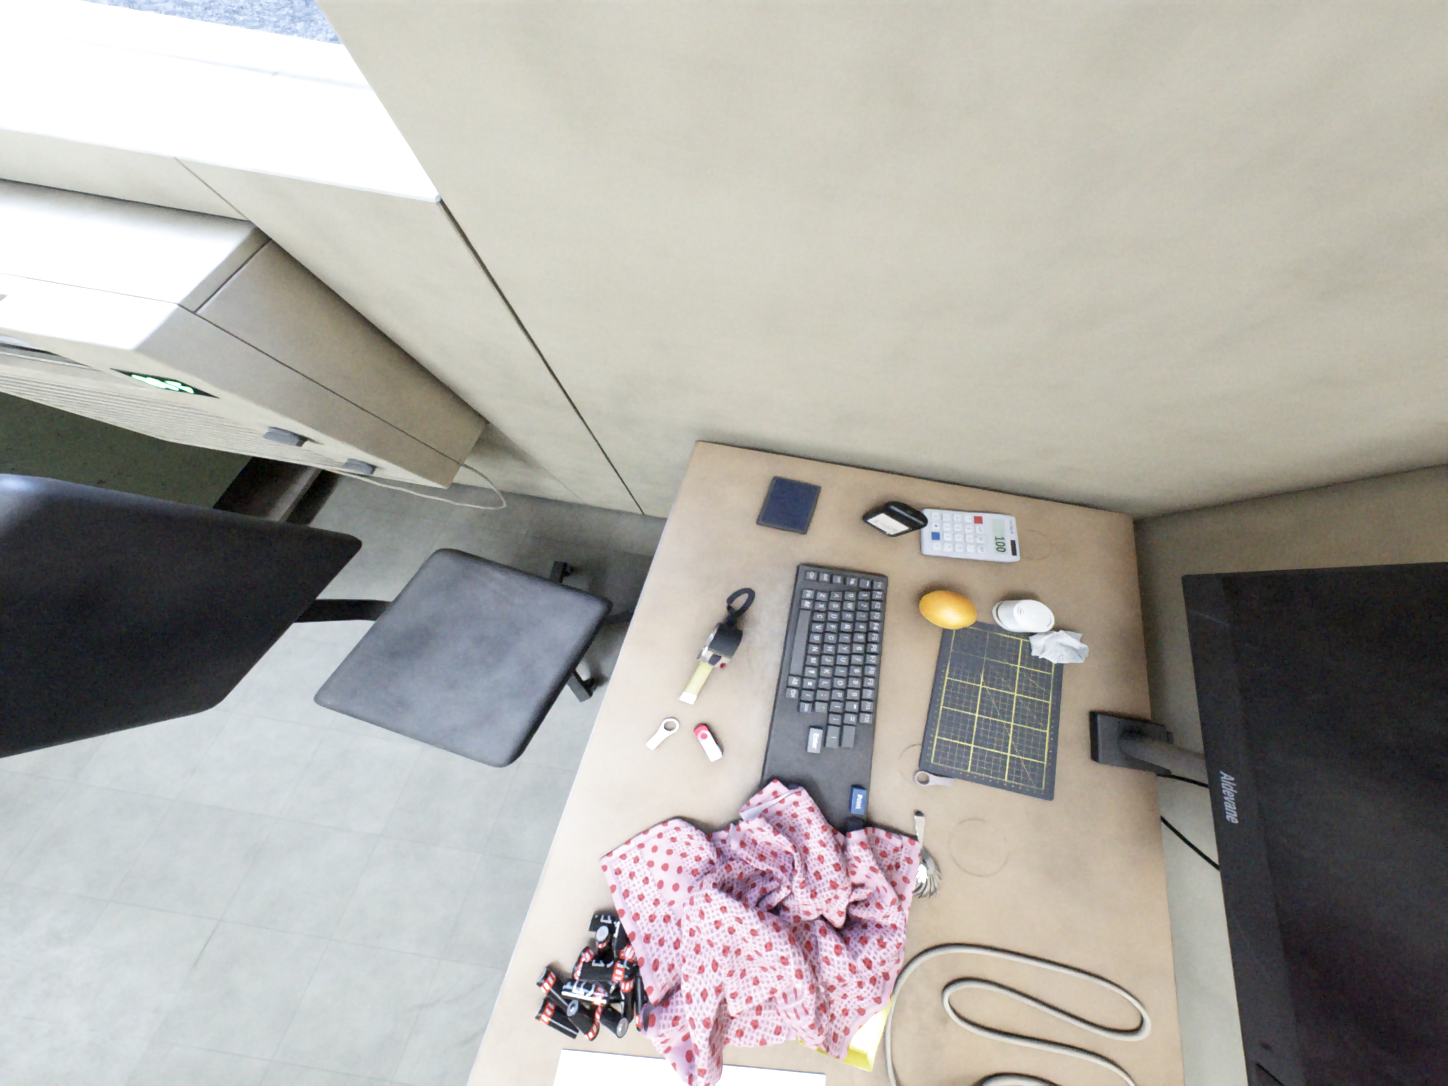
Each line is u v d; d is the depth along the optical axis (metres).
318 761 1.014
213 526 0.436
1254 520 0.484
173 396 0.380
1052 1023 0.375
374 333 0.449
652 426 0.583
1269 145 0.174
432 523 1.242
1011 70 0.165
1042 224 0.221
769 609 0.492
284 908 0.914
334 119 0.294
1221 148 0.178
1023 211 0.217
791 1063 0.355
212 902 0.911
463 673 0.689
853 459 0.578
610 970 0.342
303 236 0.326
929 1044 0.365
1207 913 0.426
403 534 1.225
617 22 0.171
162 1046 0.830
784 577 0.507
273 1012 0.856
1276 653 0.295
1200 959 0.422
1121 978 0.389
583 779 0.420
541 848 0.979
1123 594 0.525
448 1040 0.857
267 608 0.536
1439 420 0.314
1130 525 0.561
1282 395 0.316
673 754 0.432
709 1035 0.311
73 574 0.358
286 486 1.140
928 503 0.554
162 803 0.967
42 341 0.295
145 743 1.006
